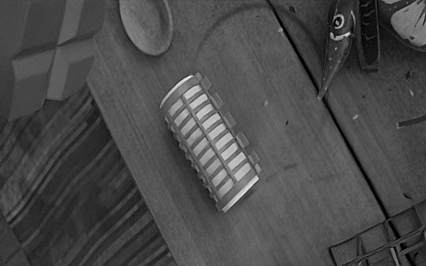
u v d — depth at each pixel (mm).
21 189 1354
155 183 313
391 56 258
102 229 1268
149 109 311
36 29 62
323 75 253
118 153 1233
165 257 1205
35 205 1341
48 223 1330
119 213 1246
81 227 1292
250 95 287
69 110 1278
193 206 305
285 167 283
